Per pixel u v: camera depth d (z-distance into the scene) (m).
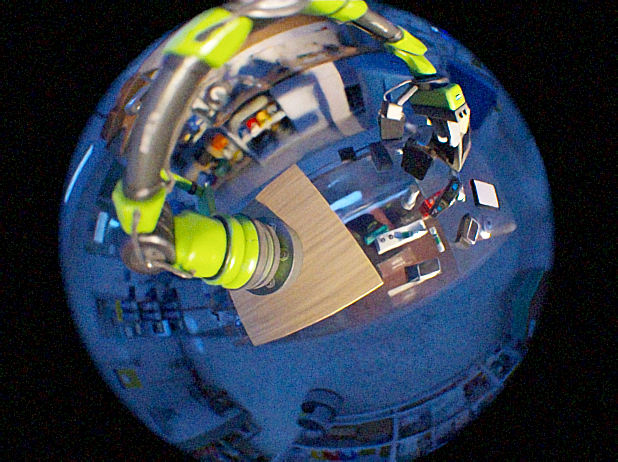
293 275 0.308
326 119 1.403
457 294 0.800
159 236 0.106
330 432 0.575
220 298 0.823
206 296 1.033
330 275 0.309
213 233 0.180
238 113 1.424
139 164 0.058
